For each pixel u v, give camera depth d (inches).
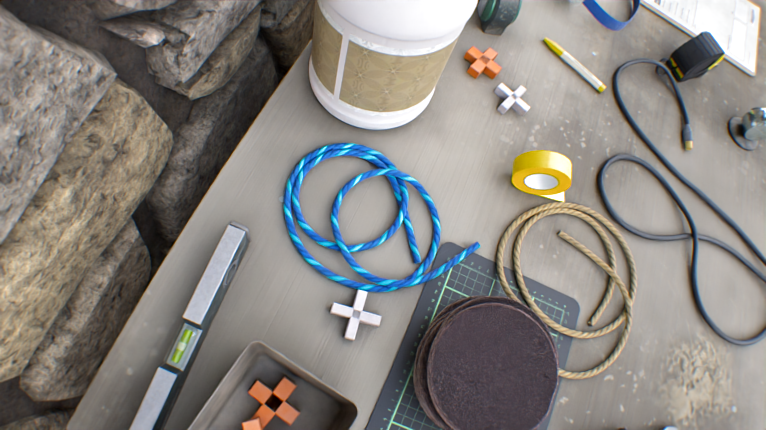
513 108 22.97
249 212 18.71
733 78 27.69
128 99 16.71
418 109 20.56
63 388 20.52
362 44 15.63
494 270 19.53
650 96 25.33
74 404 23.93
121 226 20.24
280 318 17.41
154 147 19.83
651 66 26.34
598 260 20.33
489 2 23.13
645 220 22.01
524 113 22.65
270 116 20.46
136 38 15.10
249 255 18.07
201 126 24.30
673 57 25.59
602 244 21.04
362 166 20.33
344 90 18.52
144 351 16.06
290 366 15.28
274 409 15.54
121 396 15.34
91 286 20.45
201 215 18.31
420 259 19.01
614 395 18.45
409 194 20.23
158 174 21.44
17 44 10.49
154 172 20.99
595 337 19.28
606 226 21.28
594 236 21.12
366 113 19.51
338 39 16.12
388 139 21.05
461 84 22.97
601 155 22.96
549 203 21.06
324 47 17.29
